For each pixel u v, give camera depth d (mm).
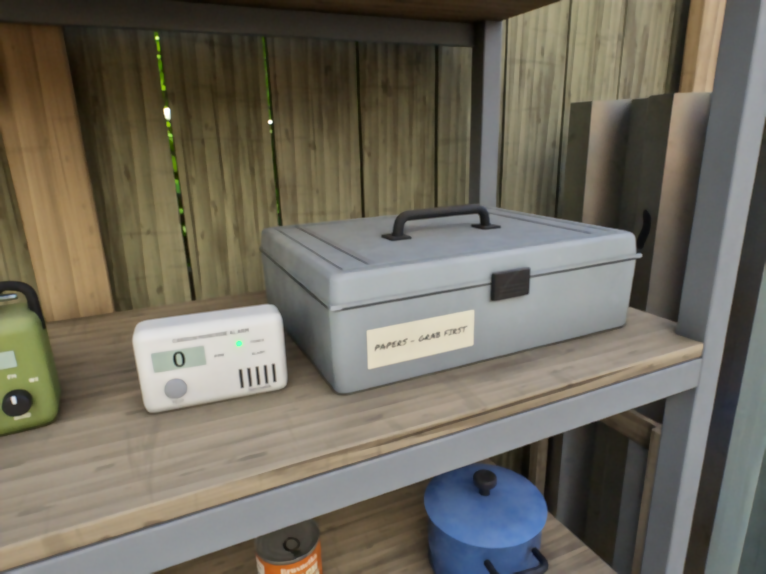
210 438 387
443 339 468
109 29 654
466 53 876
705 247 515
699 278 525
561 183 1042
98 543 310
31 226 620
